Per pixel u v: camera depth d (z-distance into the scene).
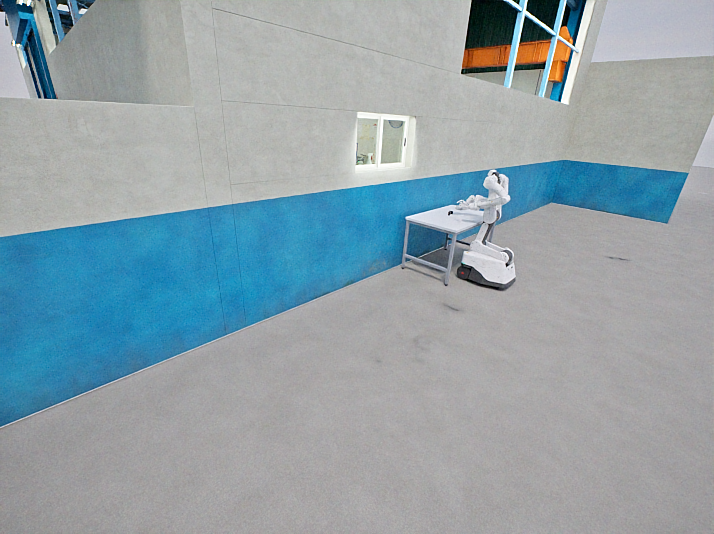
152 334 2.519
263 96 2.542
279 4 2.404
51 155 1.801
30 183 1.776
